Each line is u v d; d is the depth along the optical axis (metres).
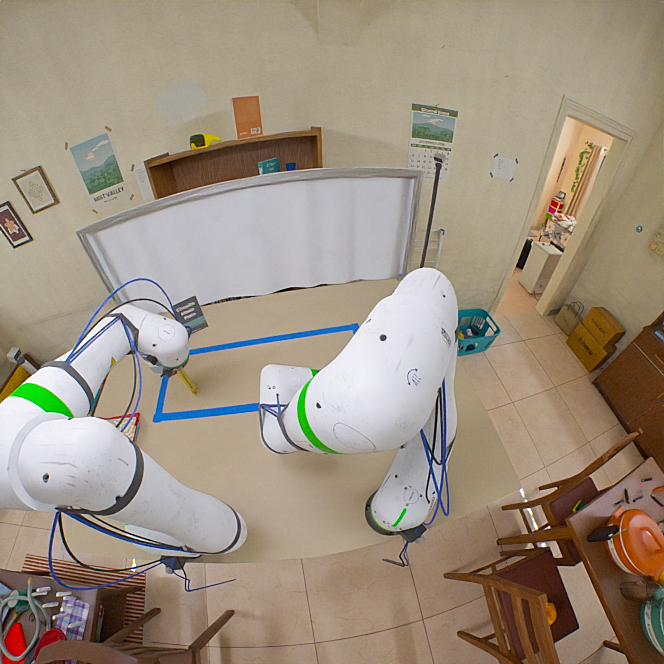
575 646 0.657
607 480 1.260
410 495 0.488
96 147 0.839
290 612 0.985
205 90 0.820
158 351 0.553
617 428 1.526
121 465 0.207
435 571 1.110
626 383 1.477
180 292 1.277
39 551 0.965
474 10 0.629
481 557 1.122
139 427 0.849
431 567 1.130
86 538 0.533
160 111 0.831
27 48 0.436
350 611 0.990
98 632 0.680
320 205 1.101
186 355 0.658
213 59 0.721
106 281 1.033
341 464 0.783
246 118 0.870
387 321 0.288
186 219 0.998
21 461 0.151
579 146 3.053
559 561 0.785
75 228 1.098
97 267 0.964
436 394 0.268
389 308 0.308
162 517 0.265
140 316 0.534
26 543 0.975
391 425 0.227
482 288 2.113
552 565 0.715
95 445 0.183
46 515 1.142
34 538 1.012
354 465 0.779
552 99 0.925
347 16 0.646
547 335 2.356
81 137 0.775
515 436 1.648
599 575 0.486
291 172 0.933
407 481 0.513
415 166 1.292
